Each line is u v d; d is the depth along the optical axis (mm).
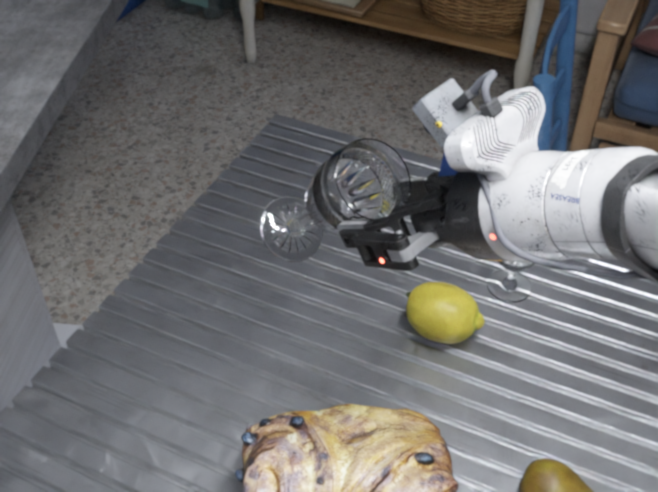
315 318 1065
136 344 1032
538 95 555
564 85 1551
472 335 1048
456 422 951
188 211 1218
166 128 2635
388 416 795
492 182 546
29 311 1667
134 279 1125
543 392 980
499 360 1015
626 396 976
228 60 2943
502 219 536
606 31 1969
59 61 1214
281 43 3032
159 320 1061
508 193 531
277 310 1083
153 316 1066
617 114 2137
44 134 1135
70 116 2683
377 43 3035
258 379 993
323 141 1348
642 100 2075
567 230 502
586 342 1037
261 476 746
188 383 988
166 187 2417
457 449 926
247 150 1329
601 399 972
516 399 984
